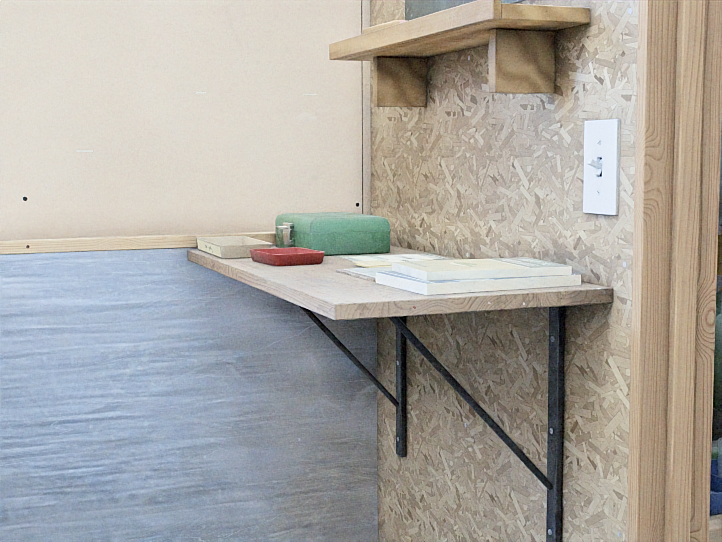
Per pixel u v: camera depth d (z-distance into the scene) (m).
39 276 1.810
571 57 1.375
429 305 1.222
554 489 1.439
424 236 1.820
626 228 1.281
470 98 1.640
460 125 1.676
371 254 1.772
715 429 1.998
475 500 1.686
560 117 1.406
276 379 1.980
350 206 2.030
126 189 1.877
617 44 1.282
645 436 1.276
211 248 1.765
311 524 2.034
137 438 1.897
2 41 1.780
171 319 1.898
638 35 1.236
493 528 1.634
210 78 1.910
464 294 1.254
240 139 1.941
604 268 1.328
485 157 1.604
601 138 1.313
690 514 1.312
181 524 1.942
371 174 2.031
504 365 1.578
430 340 1.816
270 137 1.960
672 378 1.271
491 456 1.629
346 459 2.046
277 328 1.970
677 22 1.234
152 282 1.879
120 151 1.867
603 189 1.313
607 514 1.346
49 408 1.838
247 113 1.941
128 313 1.870
